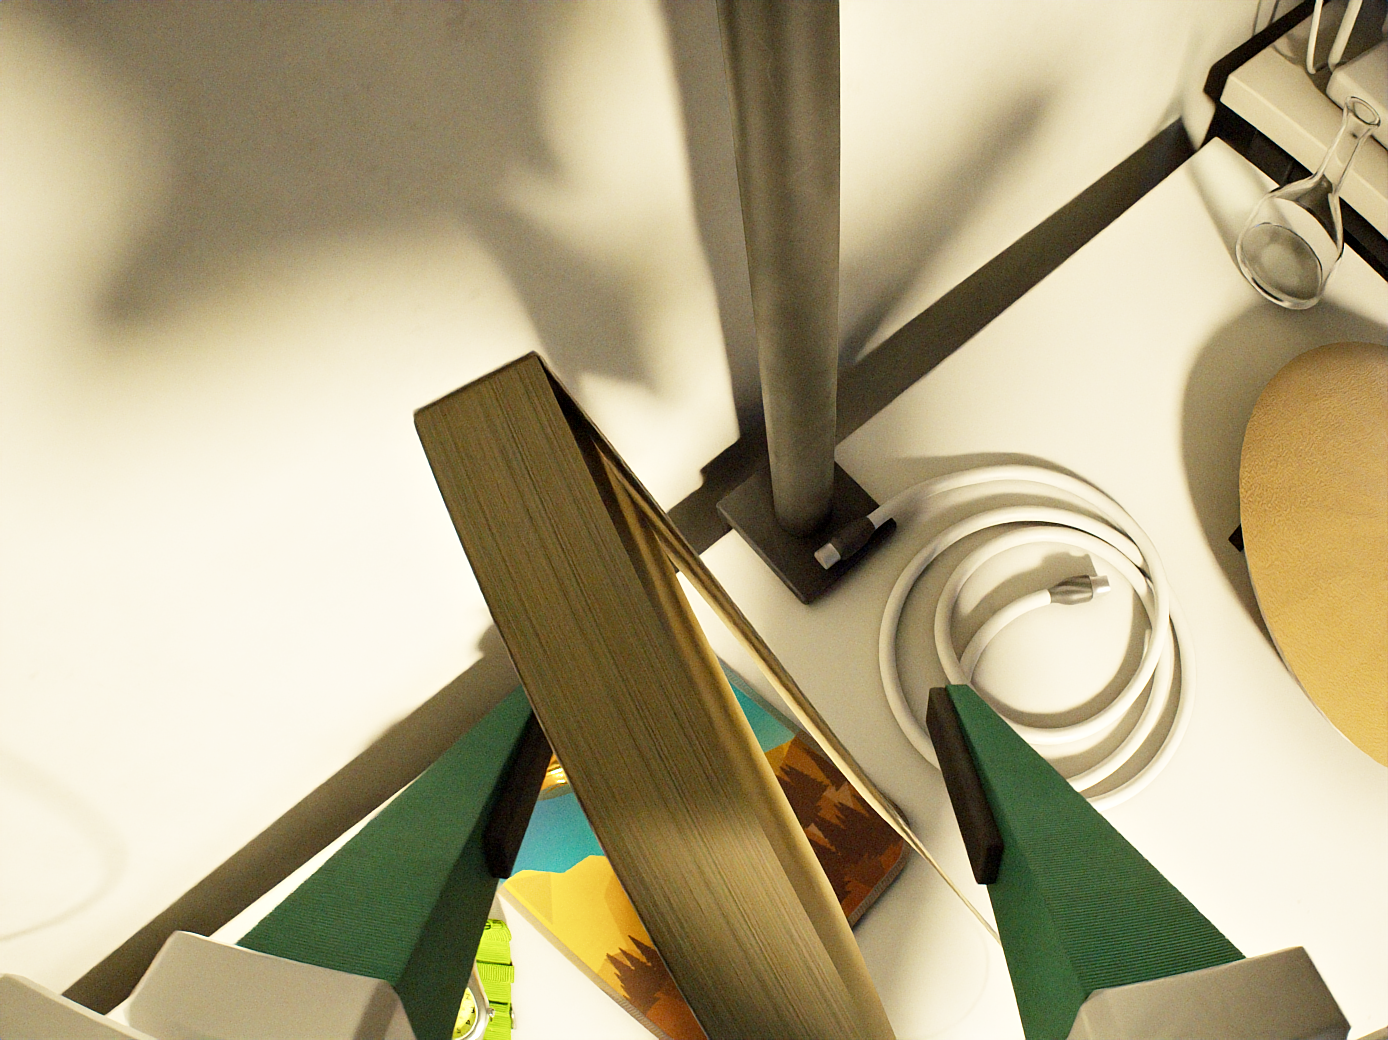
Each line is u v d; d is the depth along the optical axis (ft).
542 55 0.714
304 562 0.992
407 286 0.814
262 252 0.663
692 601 1.414
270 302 0.706
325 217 0.686
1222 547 1.360
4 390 0.538
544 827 1.271
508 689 1.677
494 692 1.643
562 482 0.295
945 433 1.496
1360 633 1.100
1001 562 1.393
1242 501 1.275
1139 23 1.393
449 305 0.873
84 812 0.965
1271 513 1.233
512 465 0.296
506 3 0.645
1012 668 1.320
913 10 0.988
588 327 1.059
